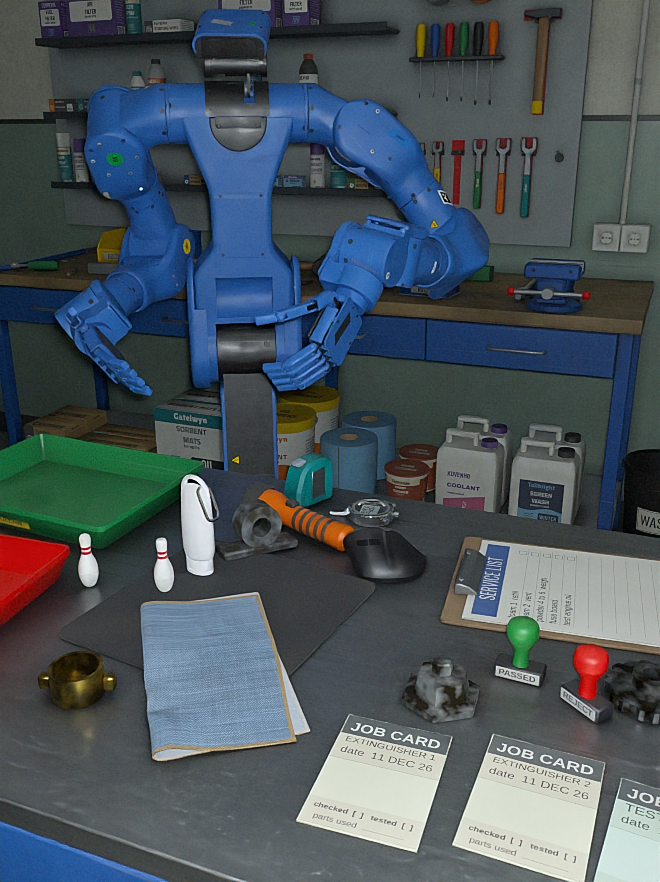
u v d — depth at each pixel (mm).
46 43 3257
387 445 3066
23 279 3052
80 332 1421
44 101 3520
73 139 3375
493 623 1016
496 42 2766
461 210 1565
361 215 3154
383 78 2966
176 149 3345
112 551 1199
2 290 3107
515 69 2801
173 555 1181
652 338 2934
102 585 1112
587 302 2548
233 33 1436
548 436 2806
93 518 1290
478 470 2690
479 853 702
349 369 3398
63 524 1195
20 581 1115
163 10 3182
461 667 891
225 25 1455
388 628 1015
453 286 1546
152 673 922
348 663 950
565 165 2839
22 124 3594
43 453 1516
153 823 735
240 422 1757
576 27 2696
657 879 676
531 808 746
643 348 2955
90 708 879
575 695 871
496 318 2464
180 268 1741
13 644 987
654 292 2883
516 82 2813
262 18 1476
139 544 1219
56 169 3603
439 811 746
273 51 3079
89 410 3504
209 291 1652
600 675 847
